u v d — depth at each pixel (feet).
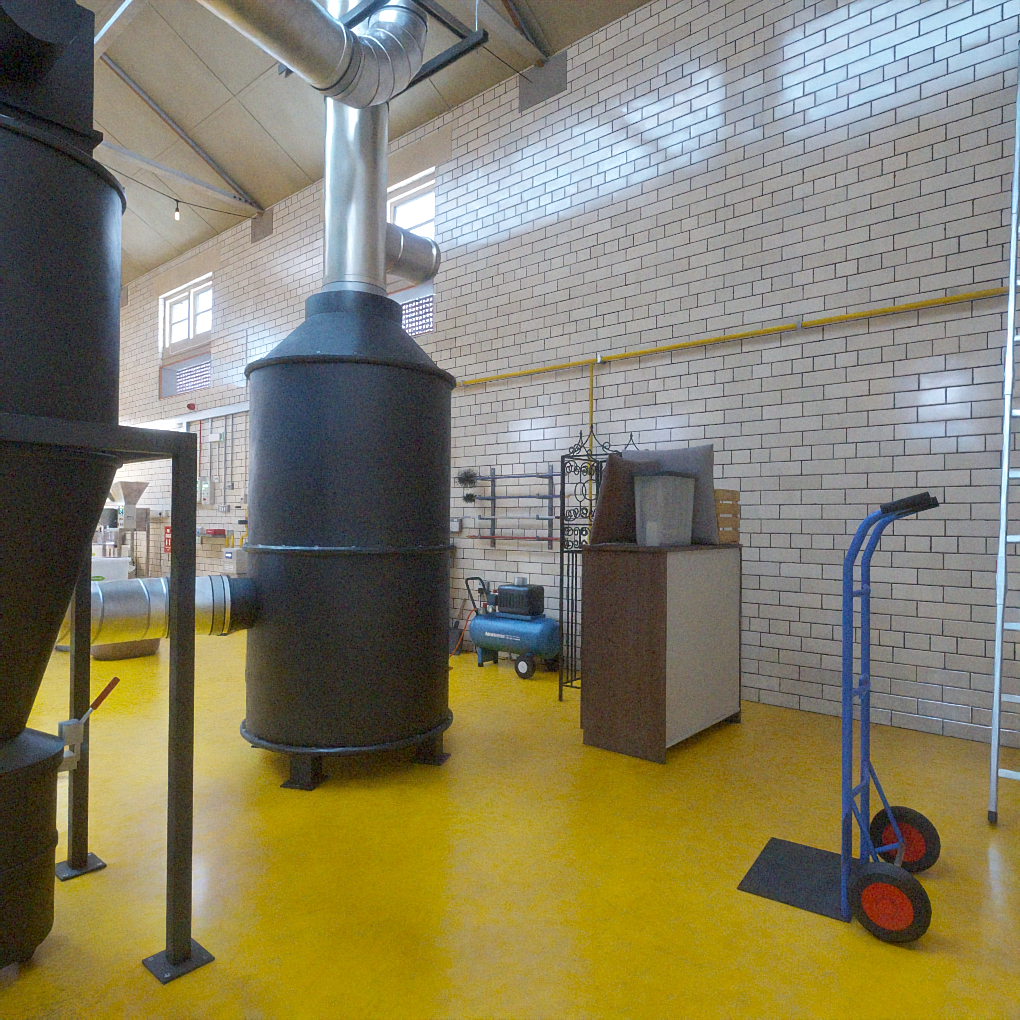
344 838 7.929
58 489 5.276
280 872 7.151
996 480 11.576
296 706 9.439
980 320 11.746
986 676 11.635
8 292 4.921
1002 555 9.179
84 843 7.198
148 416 33.539
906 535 12.430
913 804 9.046
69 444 5.019
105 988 5.362
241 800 8.975
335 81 8.987
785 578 13.804
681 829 8.243
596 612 11.258
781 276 13.922
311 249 24.701
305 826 8.230
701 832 8.168
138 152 26.282
